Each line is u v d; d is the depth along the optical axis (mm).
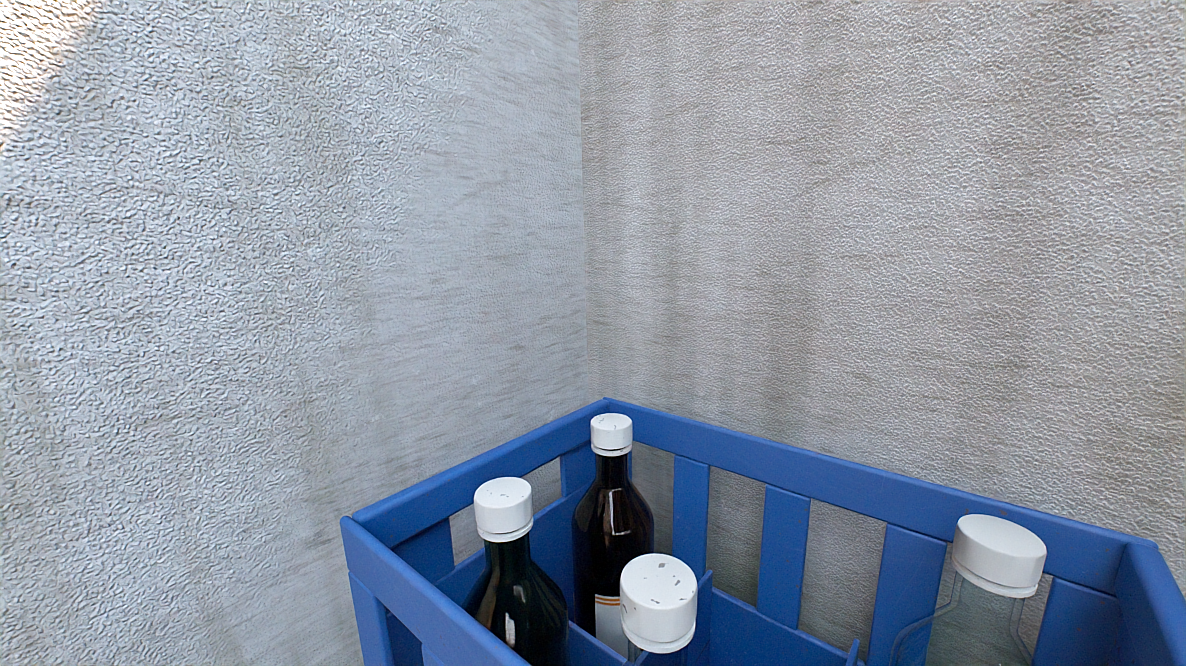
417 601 209
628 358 483
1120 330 250
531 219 434
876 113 303
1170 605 188
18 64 205
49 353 224
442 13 344
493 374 427
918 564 290
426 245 360
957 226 287
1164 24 222
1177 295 235
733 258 386
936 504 277
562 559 412
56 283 222
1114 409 258
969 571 219
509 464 338
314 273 305
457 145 368
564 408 506
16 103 206
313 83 289
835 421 358
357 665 367
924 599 292
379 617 251
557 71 432
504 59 388
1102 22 234
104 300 235
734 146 368
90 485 241
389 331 348
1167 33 222
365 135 316
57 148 217
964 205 283
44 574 233
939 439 315
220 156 261
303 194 294
